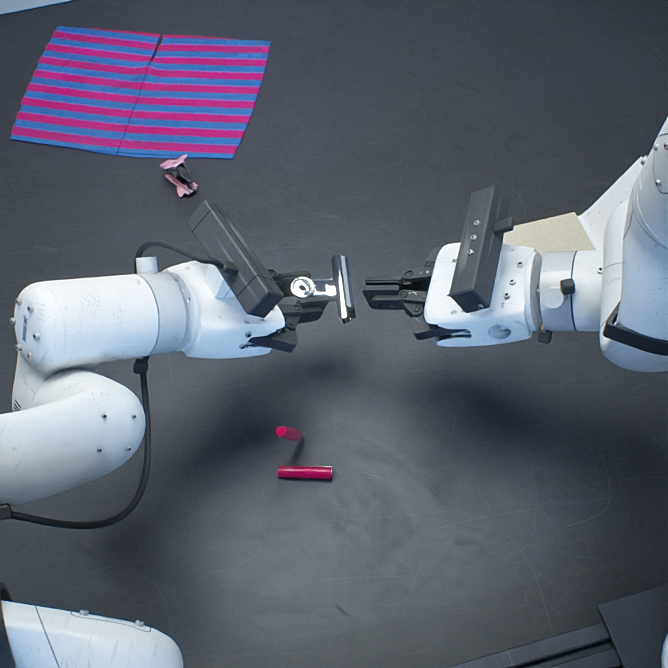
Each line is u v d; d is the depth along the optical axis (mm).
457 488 909
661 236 529
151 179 1163
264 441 948
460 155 1164
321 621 841
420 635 831
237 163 1172
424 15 1322
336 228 1105
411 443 939
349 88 1242
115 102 1243
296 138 1193
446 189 1132
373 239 1093
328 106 1224
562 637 786
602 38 1278
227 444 947
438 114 1207
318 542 884
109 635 494
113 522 732
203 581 867
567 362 986
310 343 1013
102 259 1093
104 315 718
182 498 916
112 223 1124
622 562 860
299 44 1298
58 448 654
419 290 878
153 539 893
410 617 840
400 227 1101
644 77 1230
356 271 1067
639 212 541
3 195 1158
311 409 966
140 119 1222
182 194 1138
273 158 1175
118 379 997
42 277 1081
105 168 1177
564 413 951
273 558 877
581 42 1275
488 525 886
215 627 842
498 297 797
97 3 1370
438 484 913
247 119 1214
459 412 957
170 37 1315
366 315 1031
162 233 1112
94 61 1293
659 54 1255
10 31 1342
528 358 990
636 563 859
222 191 1146
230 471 930
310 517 899
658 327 595
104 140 1203
